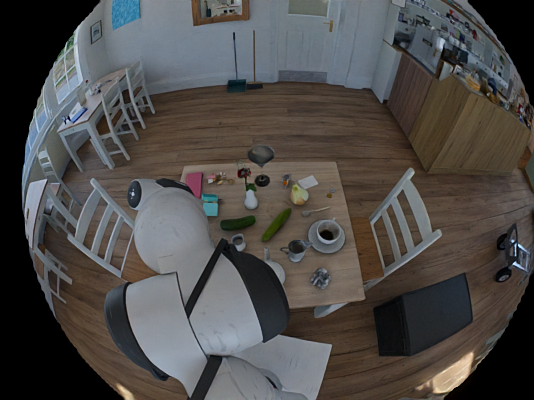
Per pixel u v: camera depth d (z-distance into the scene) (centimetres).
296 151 230.7
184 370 15.8
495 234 173.5
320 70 307.2
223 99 288.3
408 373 104.8
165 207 22.7
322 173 114.5
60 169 190.3
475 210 193.7
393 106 282.1
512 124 151.8
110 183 198.3
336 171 115.7
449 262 159.6
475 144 185.3
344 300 77.8
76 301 115.8
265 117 264.1
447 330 89.7
